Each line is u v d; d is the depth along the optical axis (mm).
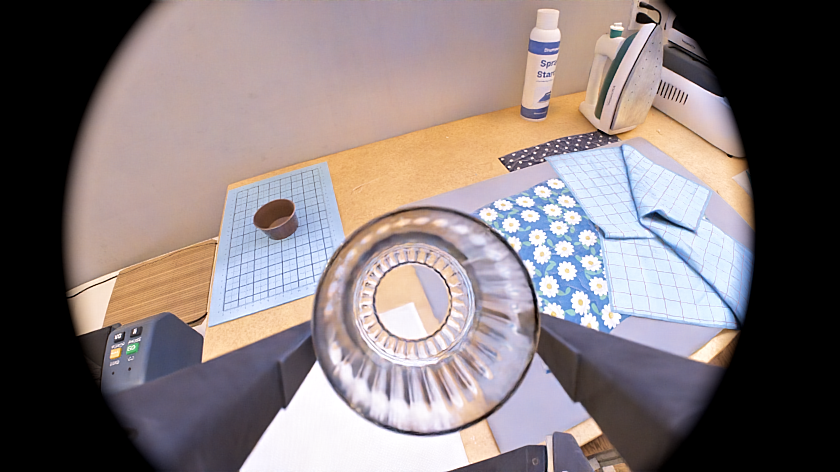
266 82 585
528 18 646
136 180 621
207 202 724
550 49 599
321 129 693
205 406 52
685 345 330
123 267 762
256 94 594
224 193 723
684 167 549
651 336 346
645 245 435
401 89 685
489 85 743
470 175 615
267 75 576
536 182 561
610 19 695
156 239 743
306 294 461
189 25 467
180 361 479
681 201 480
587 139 658
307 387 368
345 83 637
